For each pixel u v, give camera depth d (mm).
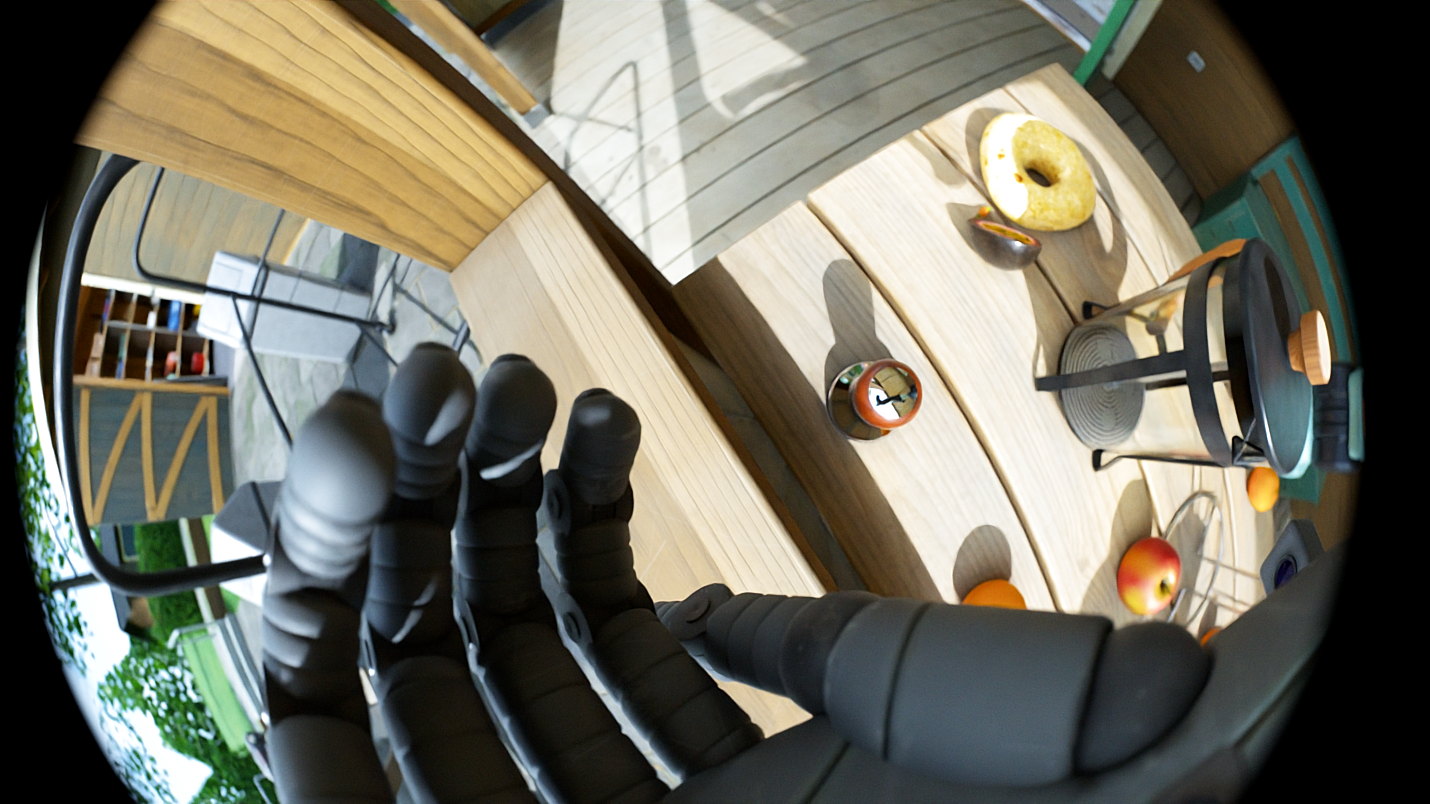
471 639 61
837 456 273
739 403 771
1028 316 237
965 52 948
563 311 203
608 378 196
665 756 55
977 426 252
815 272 279
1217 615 143
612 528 78
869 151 1064
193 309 2455
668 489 187
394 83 103
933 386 257
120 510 868
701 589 91
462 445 54
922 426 259
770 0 1143
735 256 294
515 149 179
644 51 1270
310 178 110
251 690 2271
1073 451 225
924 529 256
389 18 98
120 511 866
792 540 174
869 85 1056
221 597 2715
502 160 179
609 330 196
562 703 52
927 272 258
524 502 71
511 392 61
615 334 195
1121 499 209
